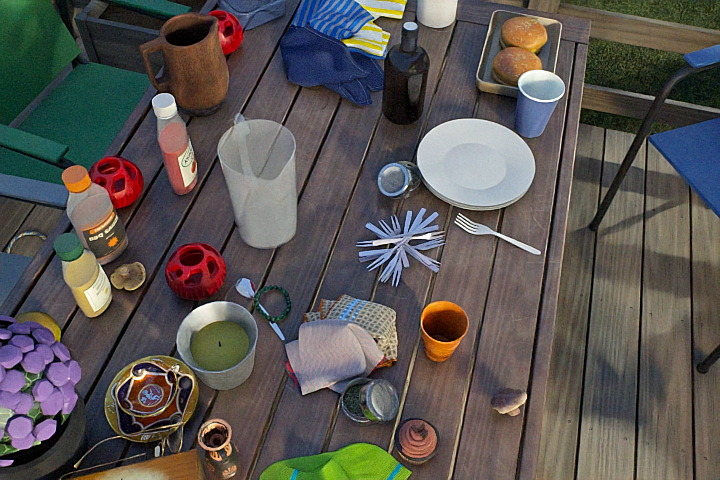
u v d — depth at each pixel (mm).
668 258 2150
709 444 1802
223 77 1382
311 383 1070
